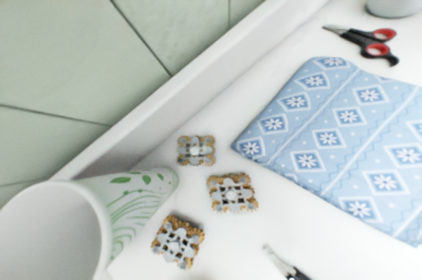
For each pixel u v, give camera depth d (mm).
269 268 125
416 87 138
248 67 176
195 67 110
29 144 83
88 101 87
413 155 120
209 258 135
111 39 70
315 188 125
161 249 131
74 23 57
